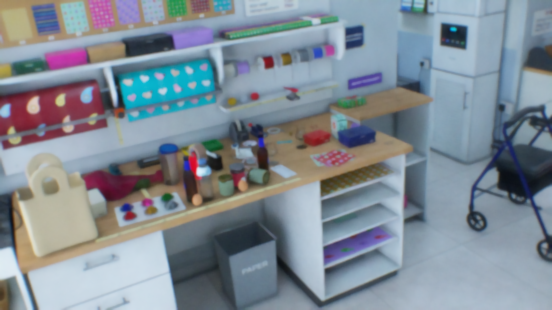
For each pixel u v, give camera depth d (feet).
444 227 11.874
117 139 9.132
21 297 8.374
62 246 6.762
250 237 10.349
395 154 8.901
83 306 7.142
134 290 7.439
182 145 9.830
